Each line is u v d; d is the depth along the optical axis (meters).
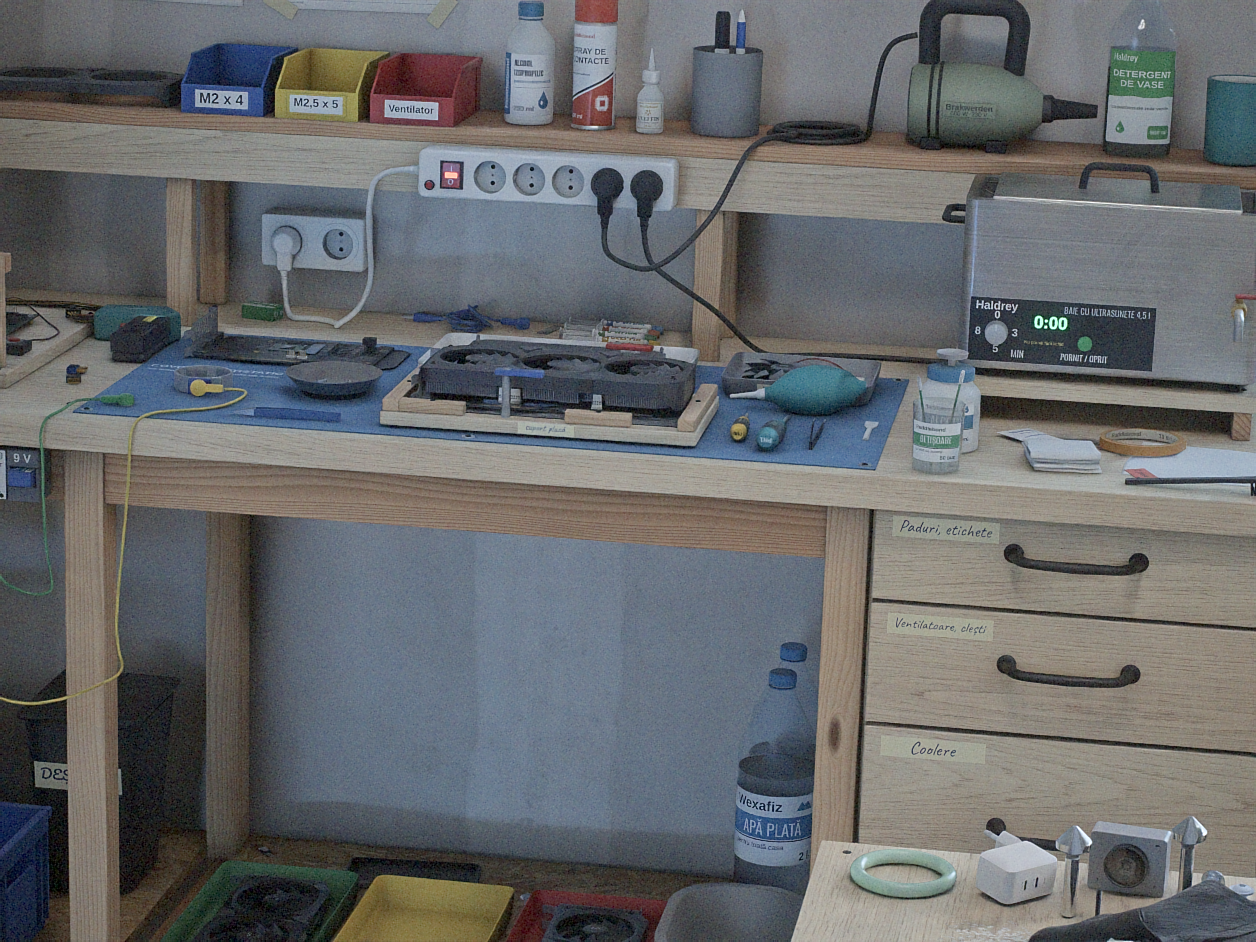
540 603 4.053
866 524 3.339
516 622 4.064
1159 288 3.453
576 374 3.399
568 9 3.865
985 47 3.794
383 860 4.077
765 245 3.895
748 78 3.733
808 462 3.314
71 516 3.482
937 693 3.357
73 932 3.603
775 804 3.799
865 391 3.510
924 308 3.882
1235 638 3.291
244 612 4.070
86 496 3.474
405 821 4.155
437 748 4.123
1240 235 3.426
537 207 3.930
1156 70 3.669
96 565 3.491
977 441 3.392
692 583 4.014
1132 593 3.297
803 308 3.906
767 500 3.304
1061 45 3.779
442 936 3.858
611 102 3.768
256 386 3.566
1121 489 3.257
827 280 3.893
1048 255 3.464
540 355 3.490
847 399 3.502
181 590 4.128
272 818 4.185
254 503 3.449
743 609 4.011
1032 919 2.245
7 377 3.524
